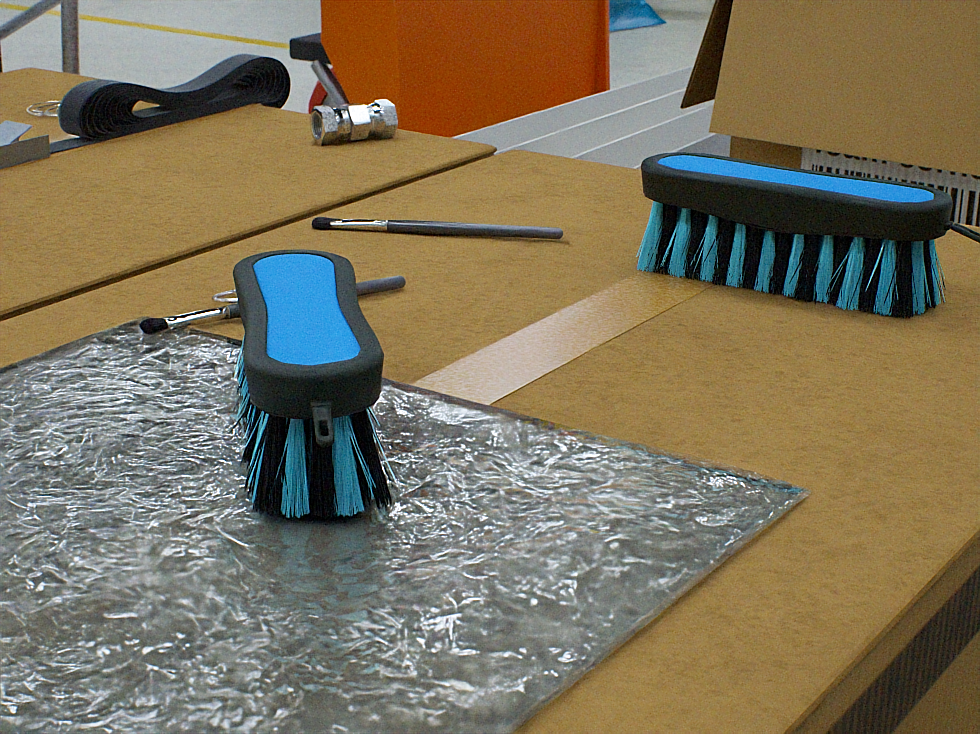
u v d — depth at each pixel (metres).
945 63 1.579
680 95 2.379
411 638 0.637
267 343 0.728
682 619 0.653
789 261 1.017
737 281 1.032
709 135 2.125
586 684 0.608
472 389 0.871
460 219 1.169
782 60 1.668
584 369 0.901
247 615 0.651
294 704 0.593
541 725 0.583
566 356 0.918
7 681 0.604
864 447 0.811
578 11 2.726
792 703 0.599
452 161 1.325
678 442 0.813
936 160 1.585
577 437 0.817
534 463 0.788
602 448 0.805
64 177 1.258
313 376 0.693
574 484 0.767
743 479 0.774
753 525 0.730
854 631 0.646
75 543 0.706
